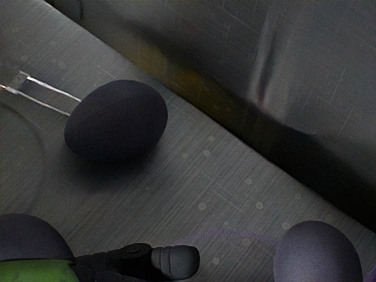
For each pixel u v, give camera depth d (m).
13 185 0.548
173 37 0.574
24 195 0.545
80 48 0.609
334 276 0.475
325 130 0.532
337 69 0.472
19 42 0.606
